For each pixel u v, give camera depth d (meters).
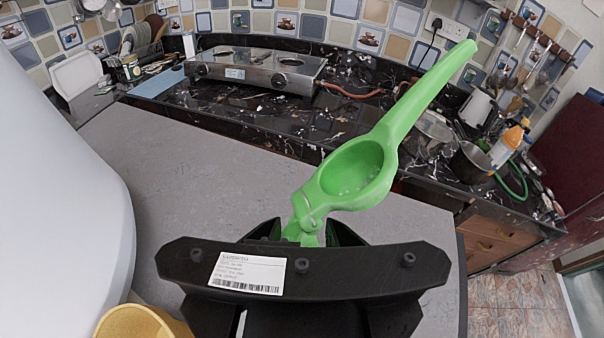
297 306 0.056
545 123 0.586
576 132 0.374
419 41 0.713
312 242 0.114
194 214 0.325
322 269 0.055
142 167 0.383
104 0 0.523
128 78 0.789
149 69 0.914
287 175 0.413
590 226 0.285
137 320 0.143
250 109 0.630
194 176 0.385
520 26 0.399
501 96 0.669
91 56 0.733
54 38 0.456
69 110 0.598
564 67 0.353
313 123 0.602
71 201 0.114
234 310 0.066
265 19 0.888
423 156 0.519
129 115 0.529
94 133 0.451
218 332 0.056
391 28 0.726
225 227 0.316
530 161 0.535
